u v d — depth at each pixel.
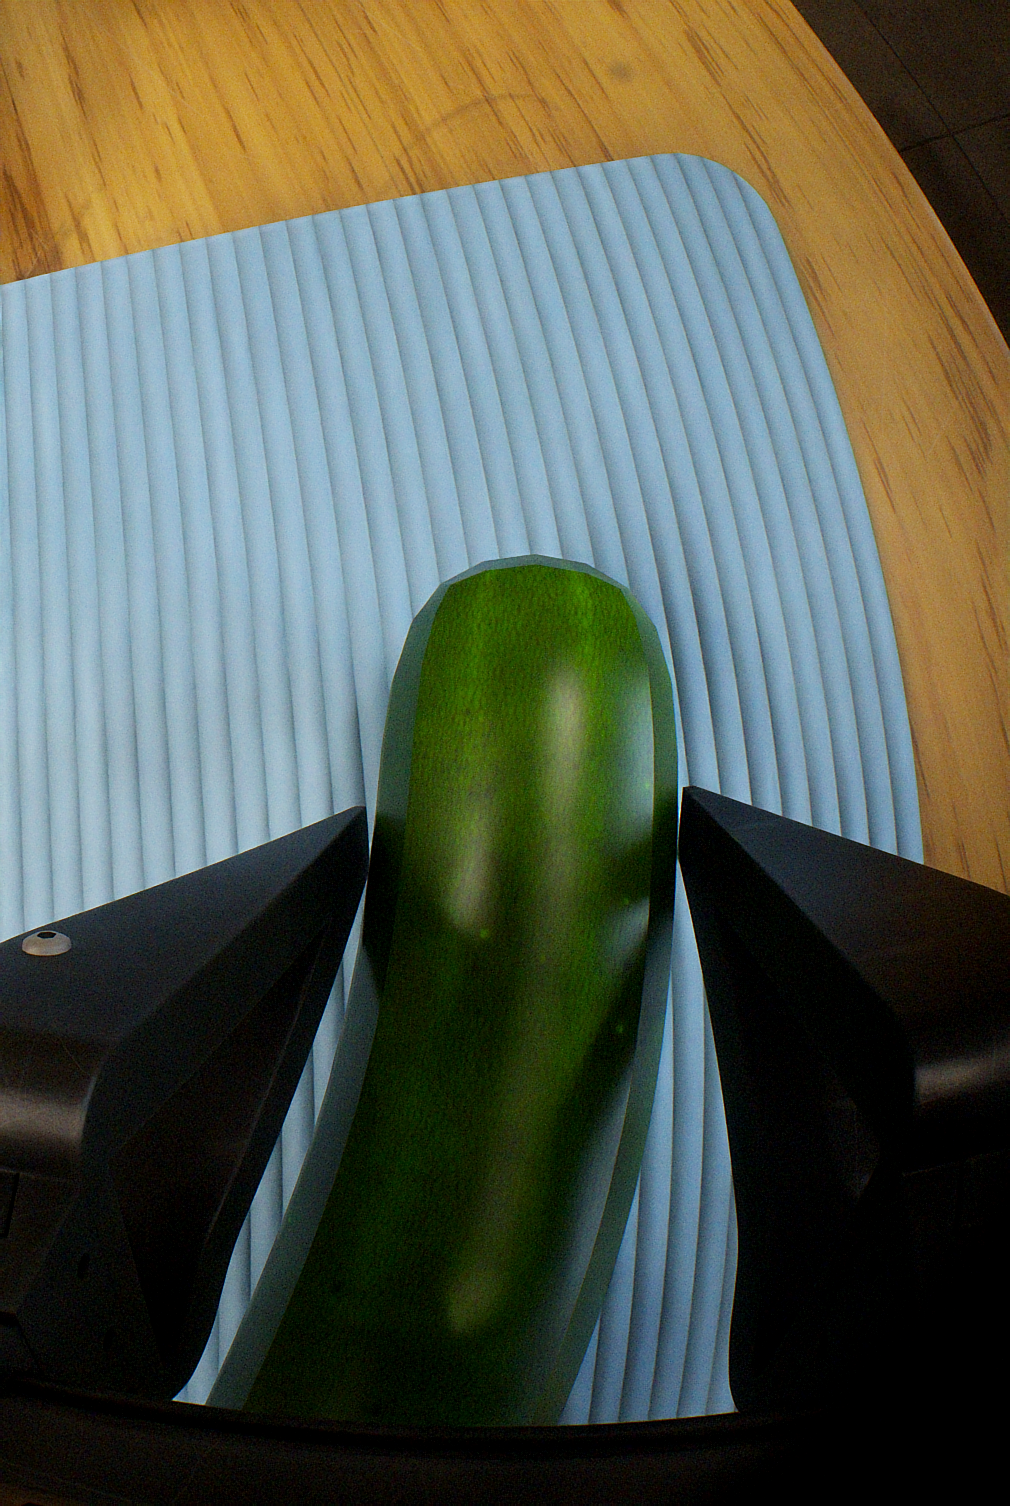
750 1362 0.058
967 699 0.120
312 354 0.178
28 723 0.179
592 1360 0.109
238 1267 0.137
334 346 0.177
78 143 0.216
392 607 0.161
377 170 0.189
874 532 0.135
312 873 0.112
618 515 0.150
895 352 0.139
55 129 0.220
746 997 0.086
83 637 0.179
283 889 0.103
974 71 0.845
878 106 0.898
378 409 0.171
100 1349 0.068
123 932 0.095
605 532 0.151
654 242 0.159
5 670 0.183
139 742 0.170
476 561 0.158
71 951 0.091
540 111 0.179
